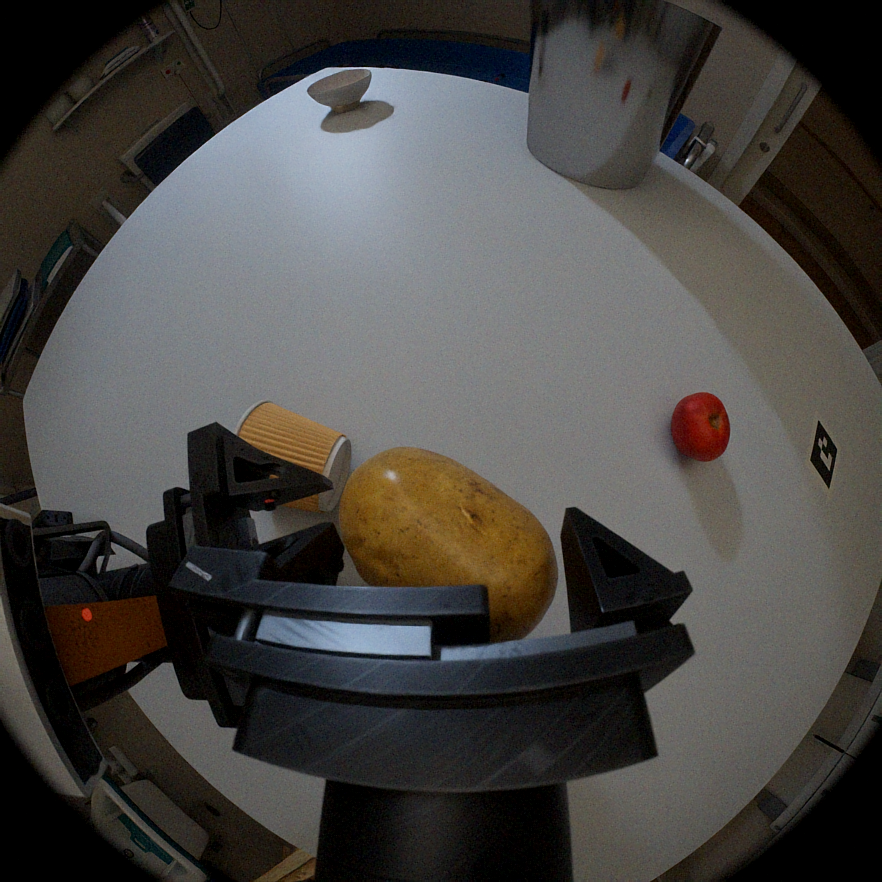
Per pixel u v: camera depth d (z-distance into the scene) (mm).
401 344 320
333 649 58
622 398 295
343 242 351
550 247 331
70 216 596
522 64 736
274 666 52
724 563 256
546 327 313
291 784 238
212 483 113
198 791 924
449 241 340
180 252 387
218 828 841
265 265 356
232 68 687
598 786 216
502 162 364
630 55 136
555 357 307
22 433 832
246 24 490
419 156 377
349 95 377
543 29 155
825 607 217
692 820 168
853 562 219
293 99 477
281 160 408
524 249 332
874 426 248
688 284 313
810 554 239
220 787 232
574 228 335
